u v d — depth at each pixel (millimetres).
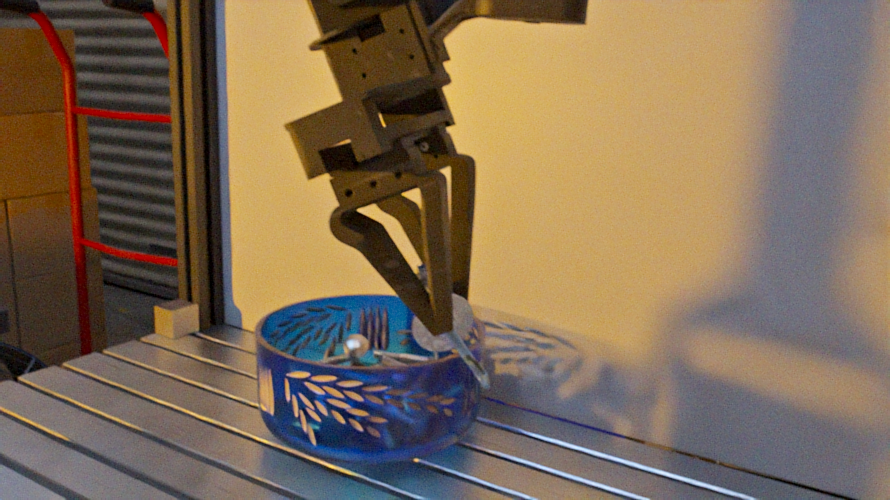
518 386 841
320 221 946
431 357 831
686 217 716
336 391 674
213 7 970
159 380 881
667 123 710
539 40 760
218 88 996
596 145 748
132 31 3381
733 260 700
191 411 809
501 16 356
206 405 824
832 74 633
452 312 392
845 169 640
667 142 713
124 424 782
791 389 693
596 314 779
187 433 763
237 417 800
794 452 701
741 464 729
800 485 1266
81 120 1990
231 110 991
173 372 903
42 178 1930
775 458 711
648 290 747
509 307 830
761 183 676
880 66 614
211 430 771
